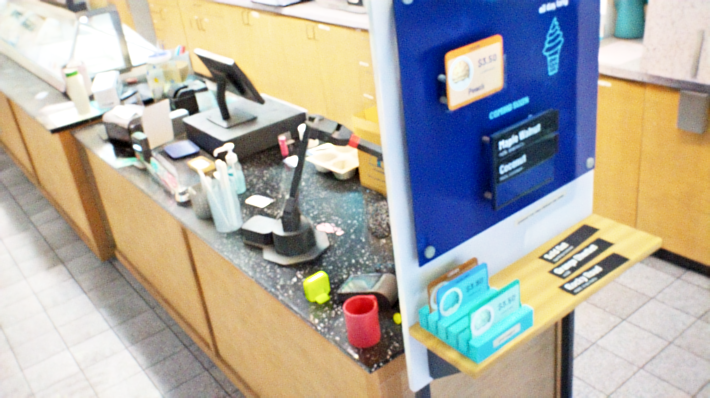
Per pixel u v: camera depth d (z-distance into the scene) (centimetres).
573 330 196.9
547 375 216.8
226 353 274.5
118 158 299.9
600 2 152.1
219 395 270.1
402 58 121.2
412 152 129.6
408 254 141.1
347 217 226.2
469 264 147.3
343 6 450.9
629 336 271.6
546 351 212.0
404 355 167.7
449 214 141.5
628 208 312.8
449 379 184.5
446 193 139.0
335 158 263.8
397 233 137.3
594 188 324.4
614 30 326.8
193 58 665.8
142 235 317.6
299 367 211.6
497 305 137.1
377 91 124.7
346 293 182.2
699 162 276.1
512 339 139.5
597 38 155.4
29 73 443.9
